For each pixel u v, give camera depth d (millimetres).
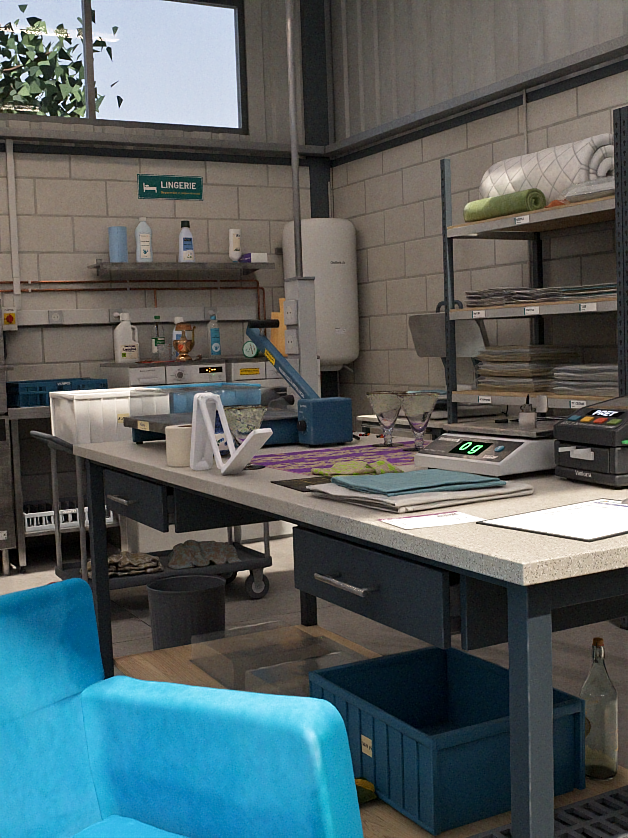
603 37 4953
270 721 1454
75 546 6339
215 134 6853
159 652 3395
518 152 5459
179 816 1575
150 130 6618
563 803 2186
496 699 2478
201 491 2341
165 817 1595
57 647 1610
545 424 2284
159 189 6610
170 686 1605
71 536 6456
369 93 6798
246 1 6886
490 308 4778
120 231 6280
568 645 3963
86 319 6387
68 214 6349
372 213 6780
